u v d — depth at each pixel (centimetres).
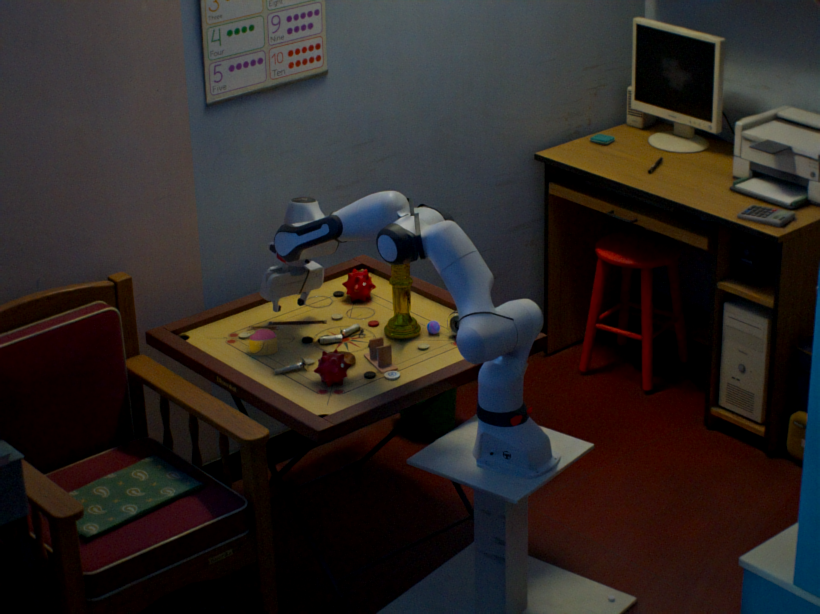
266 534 431.0
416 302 478.3
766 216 489.4
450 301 473.7
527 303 411.2
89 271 452.8
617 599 445.7
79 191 443.0
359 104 498.1
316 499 499.1
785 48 528.0
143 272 464.7
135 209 456.6
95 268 453.8
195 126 461.4
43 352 430.6
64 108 432.3
